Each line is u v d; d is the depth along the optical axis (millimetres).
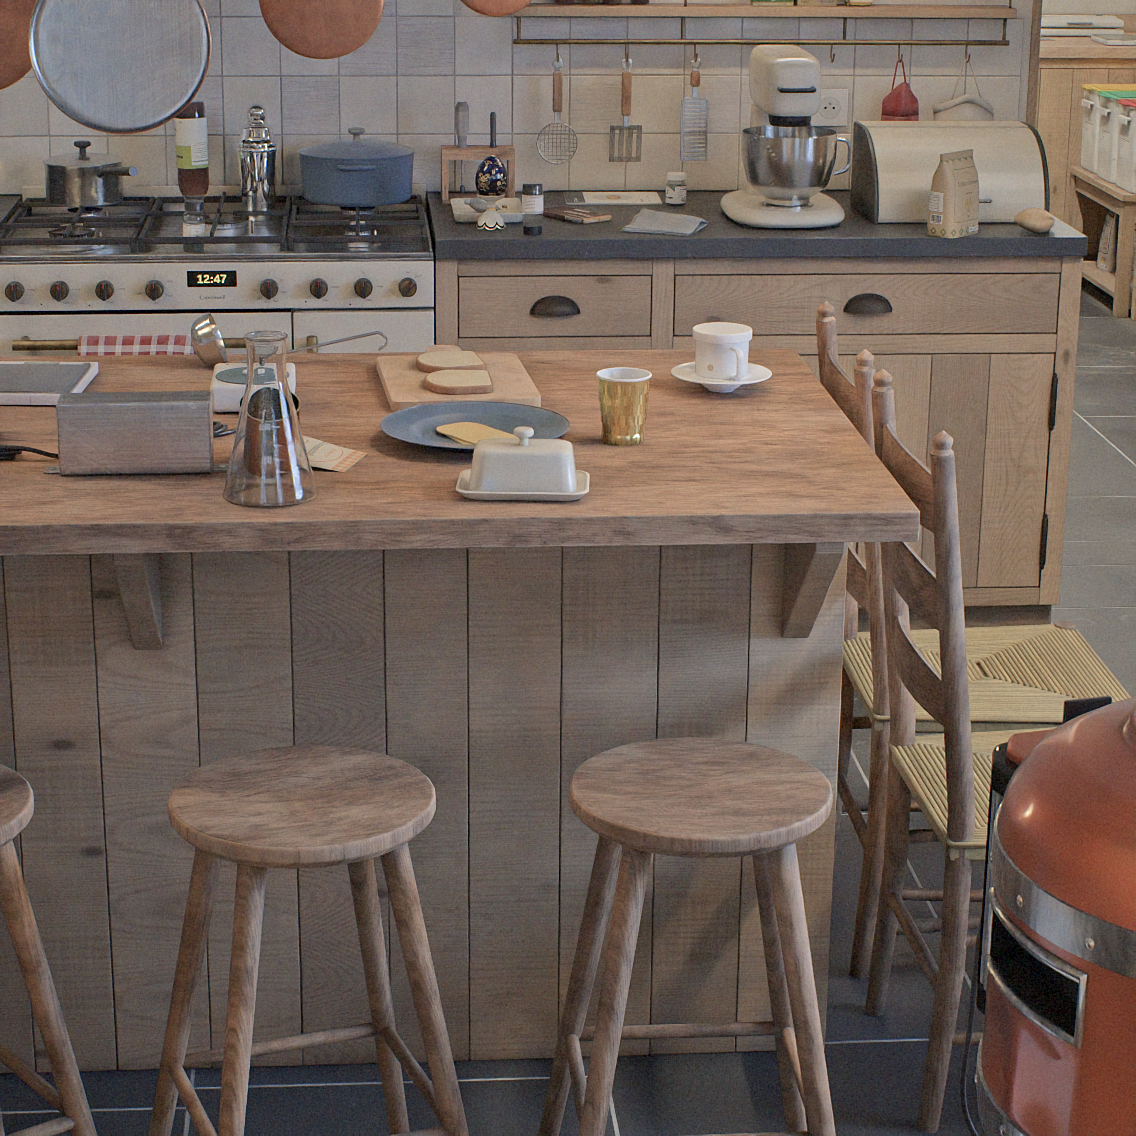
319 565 3427
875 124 5413
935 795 3501
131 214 5549
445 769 3532
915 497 3300
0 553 3080
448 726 3513
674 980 3660
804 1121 3361
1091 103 9138
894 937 3783
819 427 3565
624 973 2960
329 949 3601
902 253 5133
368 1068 3649
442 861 3574
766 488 3255
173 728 3481
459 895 3592
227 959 3593
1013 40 5629
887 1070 3655
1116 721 1356
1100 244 9298
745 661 3519
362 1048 3653
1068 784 1302
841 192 5681
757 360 3974
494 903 3600
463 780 3539
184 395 3295
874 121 5461
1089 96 9190
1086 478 6792
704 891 3621
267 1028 3631
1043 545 5367
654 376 3861
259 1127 3485
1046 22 9599
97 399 3271
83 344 4983
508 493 3176
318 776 3051
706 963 3656
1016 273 5201
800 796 2999
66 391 3644
